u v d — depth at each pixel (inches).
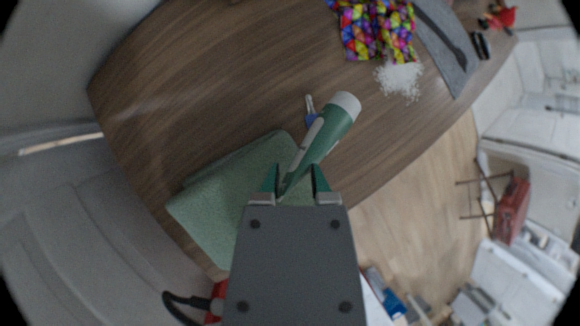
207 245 10.04
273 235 4.24
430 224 55.44
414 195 51.90
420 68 10.94
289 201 9.82
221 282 18.66
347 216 4.61
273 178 6.30
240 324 2.55
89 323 4.18
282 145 9.84
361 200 12.26
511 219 28.19
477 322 43.17
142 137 10.13
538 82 35.91
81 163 12.21
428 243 57.41
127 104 9.59
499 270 45.50
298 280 3.34
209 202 9.52
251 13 9.42
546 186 19.48
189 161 10.74
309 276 3.40
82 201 10.80
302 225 4.46
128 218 15.50
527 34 11.86
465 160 52.40
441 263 62.08
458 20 10.17
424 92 11.29
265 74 10.25
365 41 10.27
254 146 9.82
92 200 12.04
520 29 13.36
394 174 12.16
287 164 9.83
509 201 29.72
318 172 6.51
